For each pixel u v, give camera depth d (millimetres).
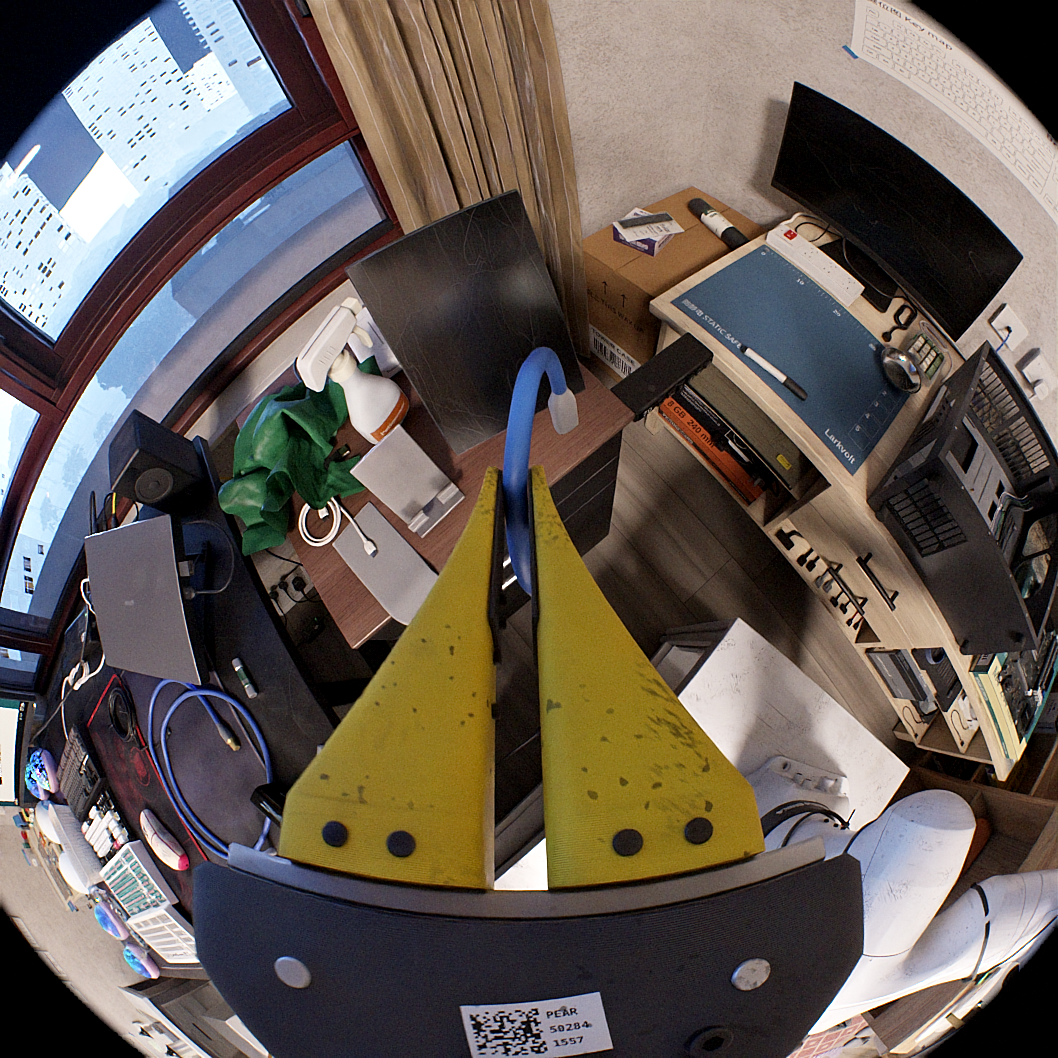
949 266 427
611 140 710
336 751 64
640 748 65
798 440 635
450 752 65
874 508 576
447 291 369
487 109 457
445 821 56
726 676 532
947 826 142
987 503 523
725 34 401
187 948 317
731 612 1108
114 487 392
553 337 443
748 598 1110
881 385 625
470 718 71
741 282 706
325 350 383
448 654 80
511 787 1072
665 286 838
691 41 453
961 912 94
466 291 376
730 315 690
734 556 1141
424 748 65
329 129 396
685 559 1157
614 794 59
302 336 730
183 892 379
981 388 490
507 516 135
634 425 1261
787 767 481
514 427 124
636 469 1230
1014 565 471
